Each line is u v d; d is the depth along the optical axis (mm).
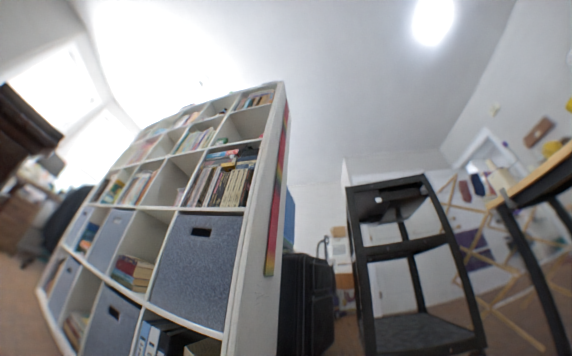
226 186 560
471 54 1240
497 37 959
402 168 2610
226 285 340
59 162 1003
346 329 1149
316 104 2180
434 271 1522
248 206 473
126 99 1936
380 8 1153
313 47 1564
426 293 1395
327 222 3221
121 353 217
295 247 3018
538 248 1066
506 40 892
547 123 651
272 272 525
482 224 590
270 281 513
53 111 928
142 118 2291
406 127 2366
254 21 1343
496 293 883
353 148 2867
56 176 975
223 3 1172
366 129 2486
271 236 563
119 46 1283
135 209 597
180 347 280
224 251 399
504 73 1062
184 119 1135
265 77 1874
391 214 1050
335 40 1482
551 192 321
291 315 735
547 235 1109
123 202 644
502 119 1239
